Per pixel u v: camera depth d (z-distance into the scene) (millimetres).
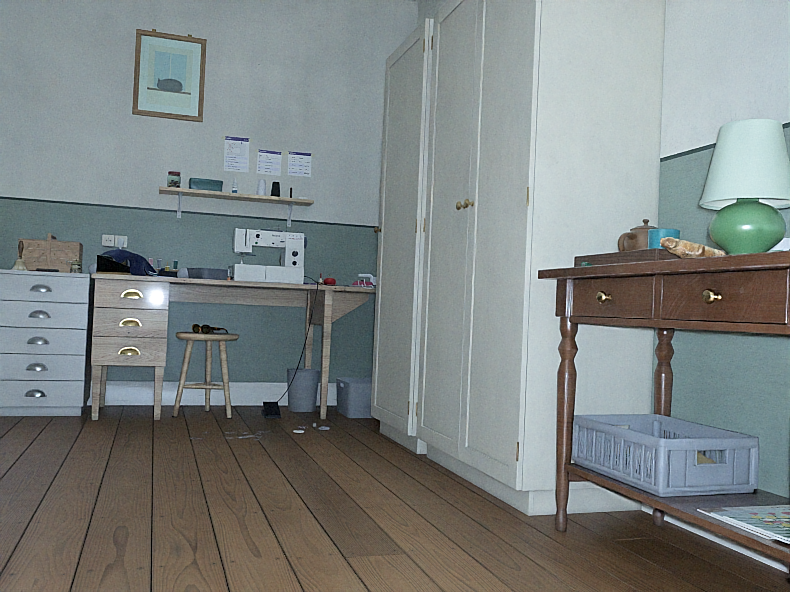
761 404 1979
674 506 1680
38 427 3444
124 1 4296
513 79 2430
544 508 2303
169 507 2206
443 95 3033
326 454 3102
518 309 2305
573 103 2327
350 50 4719
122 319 3727
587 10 2344
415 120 3294
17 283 3694
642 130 2407
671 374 2233
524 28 2372
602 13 2361
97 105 4249
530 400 2277
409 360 3198
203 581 1634
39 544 1830
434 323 3011
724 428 2103
